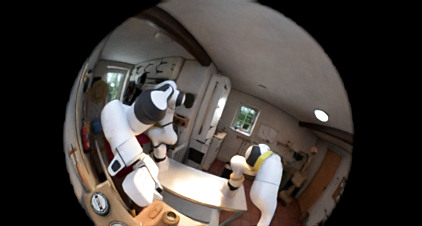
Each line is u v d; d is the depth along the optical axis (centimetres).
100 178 72.6
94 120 57.5
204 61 102.5
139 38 42.4
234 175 72.5
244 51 64.2
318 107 64.5
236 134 275.1
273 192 23.4
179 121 150.1
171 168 89.0
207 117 153.9
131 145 18.5
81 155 15.8
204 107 152.0
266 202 22.6
